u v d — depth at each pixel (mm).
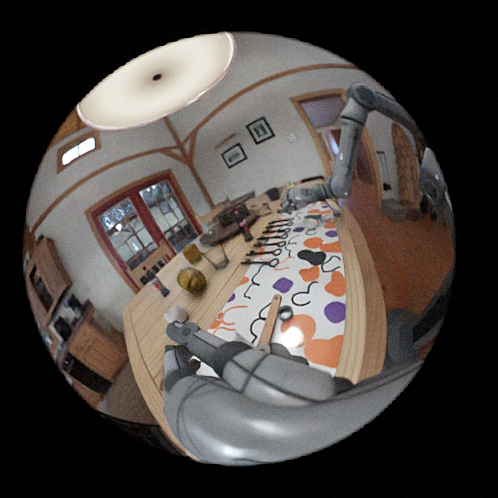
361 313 120
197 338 55
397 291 394
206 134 1898
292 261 310
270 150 1691
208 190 2860
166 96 279
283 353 141
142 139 1500
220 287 360
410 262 390
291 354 134
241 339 186
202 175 2649
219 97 1194
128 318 415
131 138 1284
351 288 167
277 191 921
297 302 209
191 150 2262
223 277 397
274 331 182
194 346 51
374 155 752
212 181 2643
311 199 340
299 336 153
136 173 1596
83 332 410
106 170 1076
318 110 1531
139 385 111
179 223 2402
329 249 273
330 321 145
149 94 182
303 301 204
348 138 155
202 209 2871
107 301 1144
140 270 818
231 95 1118
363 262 446
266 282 293
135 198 1654
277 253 369
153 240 1949
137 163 1567
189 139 2102
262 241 483
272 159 1785
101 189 1086
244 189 2426
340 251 247
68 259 623
